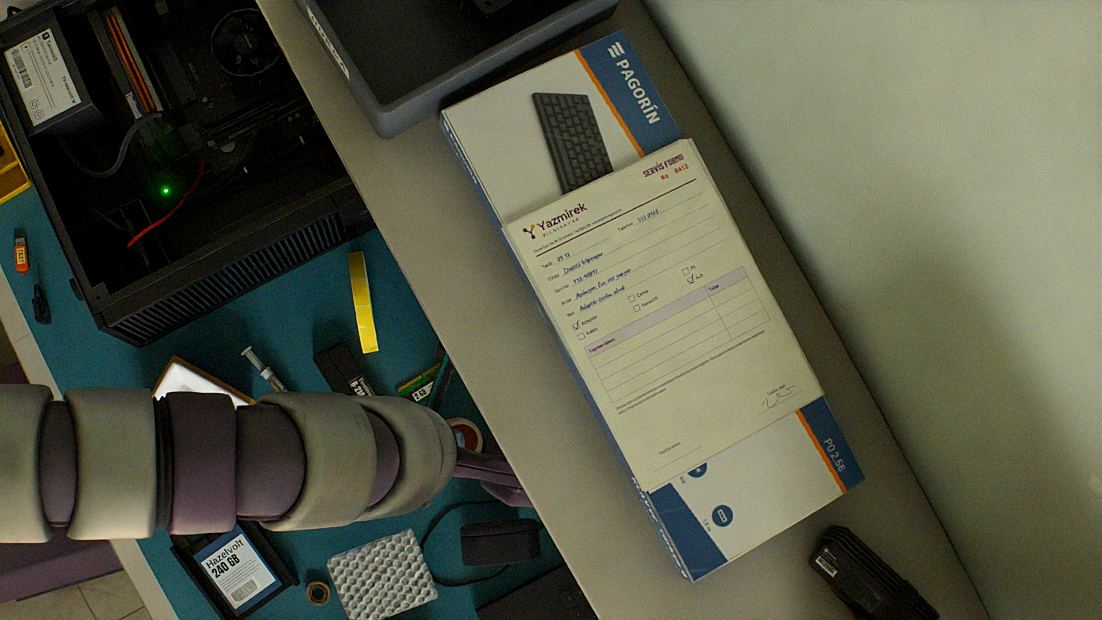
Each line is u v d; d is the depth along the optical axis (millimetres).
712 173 834
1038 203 520
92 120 1227
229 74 1302
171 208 1329
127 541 1285
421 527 1333
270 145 1342
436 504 1339
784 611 793
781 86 713
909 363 742
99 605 2058
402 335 1363
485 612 1304
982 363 649
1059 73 458
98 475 602
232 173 1272
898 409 795
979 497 738
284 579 1298
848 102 644
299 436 676
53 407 621
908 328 718
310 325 1350
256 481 654
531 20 830
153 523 628
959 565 815
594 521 785
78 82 1188
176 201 1298
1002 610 787
